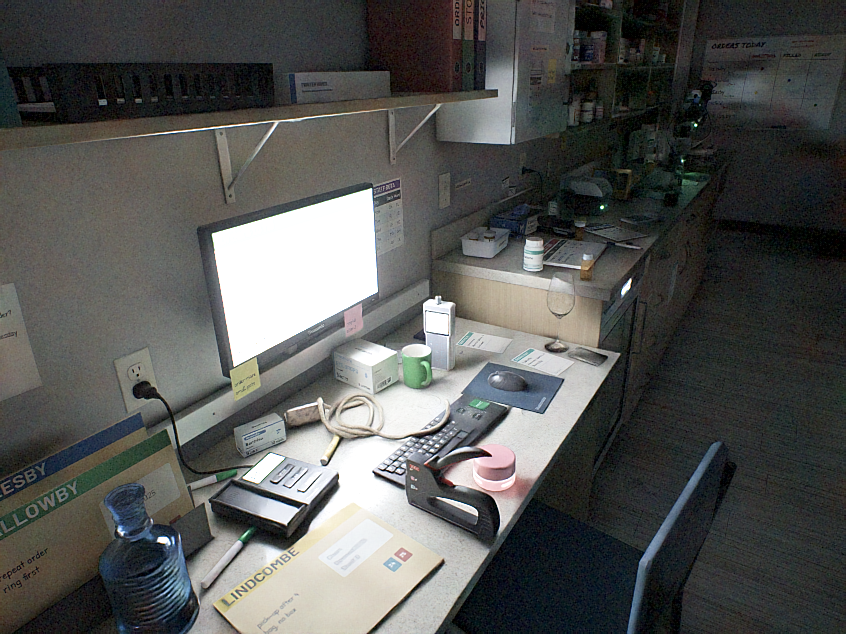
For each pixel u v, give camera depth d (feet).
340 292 4.680
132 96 2.375
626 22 9.441
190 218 3.740
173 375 3.865
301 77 3.264
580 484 6.173
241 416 4.472
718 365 10.282
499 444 4.199
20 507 2.598
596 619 3.800
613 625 3.757
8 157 2.806
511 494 3.703
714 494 3.615
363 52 4.852
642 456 7.922
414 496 3.580
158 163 3.476
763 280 14.278
